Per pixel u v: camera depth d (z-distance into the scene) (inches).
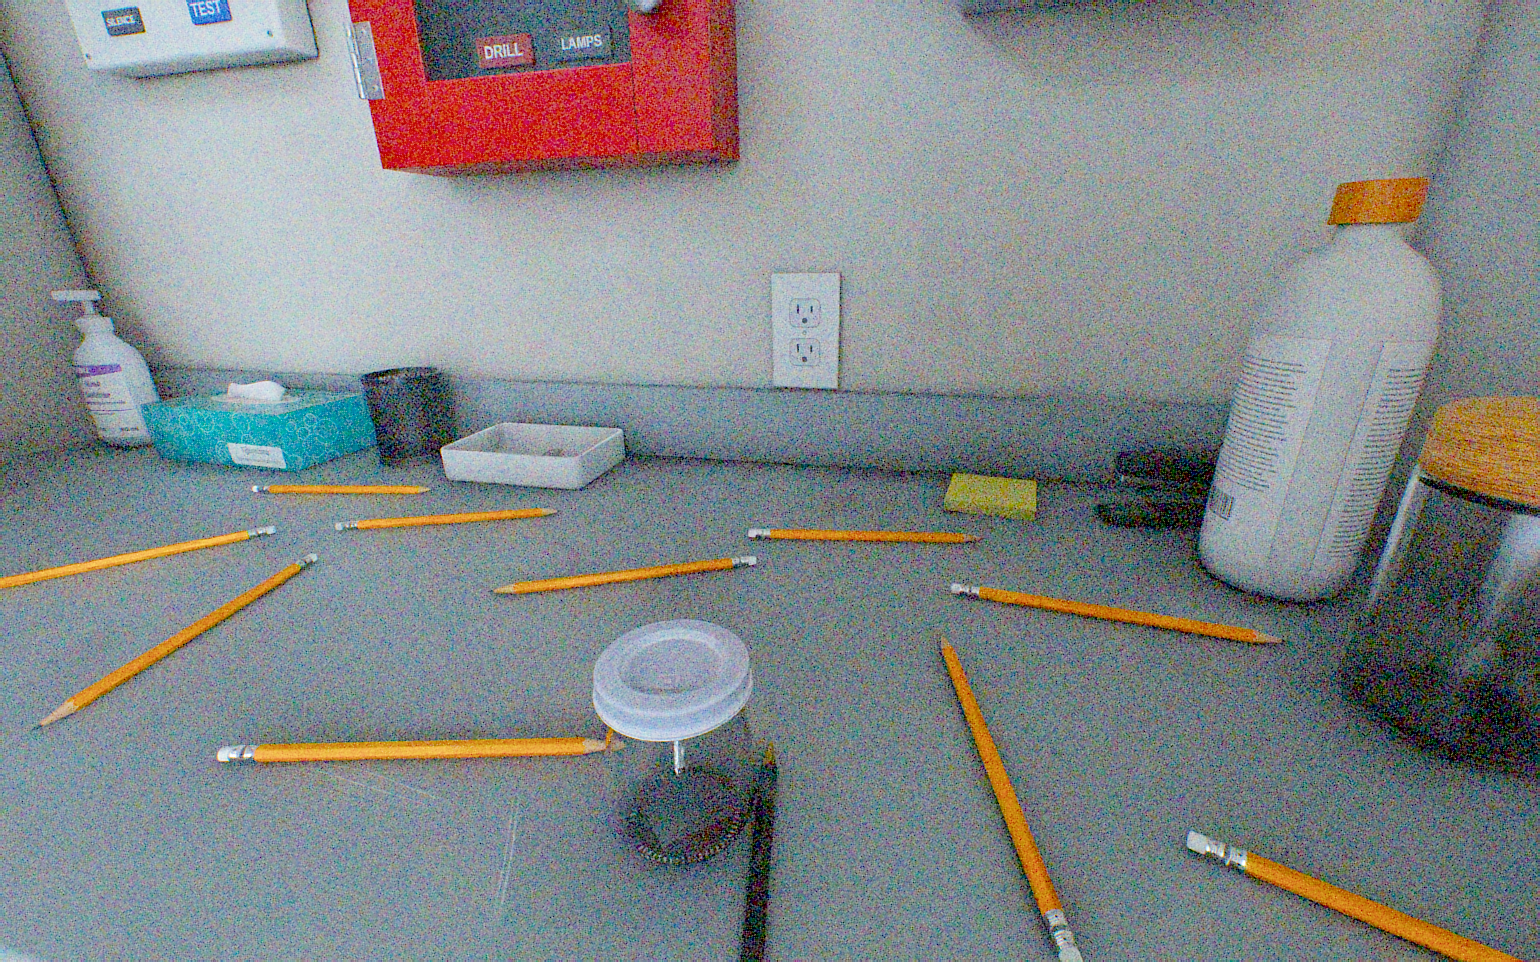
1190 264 21.58
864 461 26.25
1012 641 14.78
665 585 17.55
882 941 8.47
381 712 12.89
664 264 26.08
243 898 9.20
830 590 17.13
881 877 9.33
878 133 22.51
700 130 20.81
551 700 13.14
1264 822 10.08
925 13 20.96
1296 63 19.13
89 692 13.28
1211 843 9.44
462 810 10.59
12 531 21.92
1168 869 9.36
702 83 20.31
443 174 26.07
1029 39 20.52
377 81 22.88
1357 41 18.63
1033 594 16.74
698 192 24.75
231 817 10.54
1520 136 16.43
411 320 30.04
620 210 25.75
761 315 25.83
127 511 23.47
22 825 10.47
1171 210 21.18
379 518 22.40
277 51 25.56
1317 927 8.53
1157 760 11.32
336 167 28.22
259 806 10.74
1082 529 20.46
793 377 26.11
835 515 21.90
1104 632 15.06
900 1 21.01
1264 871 9.07
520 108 22.01
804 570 18.22
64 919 8.96
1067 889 9.10
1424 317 13.38
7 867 9.75
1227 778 10.92
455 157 23.21
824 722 12.38
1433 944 8.14
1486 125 17.49
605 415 28.51
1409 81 18.65
